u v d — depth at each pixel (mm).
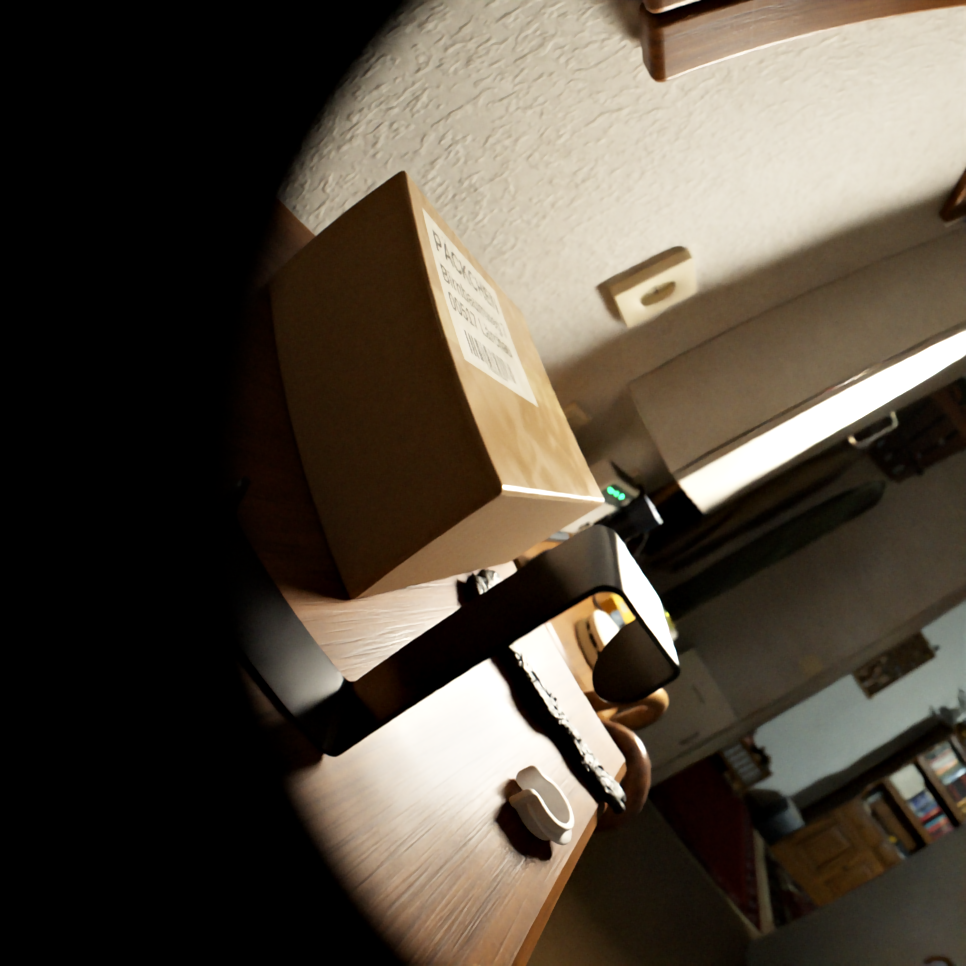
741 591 2494
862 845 4330
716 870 2745
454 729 180
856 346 831
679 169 400
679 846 2525
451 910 110
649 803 2549
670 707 2238
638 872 1918
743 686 2445
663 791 2846
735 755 4199
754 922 2656
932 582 2708
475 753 185
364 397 151
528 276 399
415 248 158
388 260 154
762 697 2460
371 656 147
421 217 167
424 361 160
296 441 140
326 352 145
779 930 2411
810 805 4600
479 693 217
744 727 2410
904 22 358
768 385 794
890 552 2677
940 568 2725
